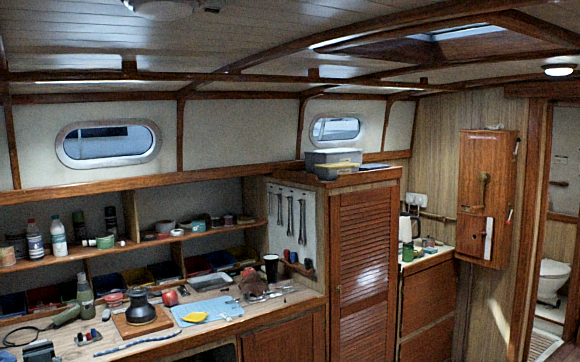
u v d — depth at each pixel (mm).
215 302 1943
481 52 1260
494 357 2539
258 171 2204
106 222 2064
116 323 1690
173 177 1936
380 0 706
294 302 1897
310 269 2034
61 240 1796
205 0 664
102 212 2106
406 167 2947
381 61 1483
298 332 1935
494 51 1223
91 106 1648
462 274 2688
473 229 2430
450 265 2613
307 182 2014
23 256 1793
